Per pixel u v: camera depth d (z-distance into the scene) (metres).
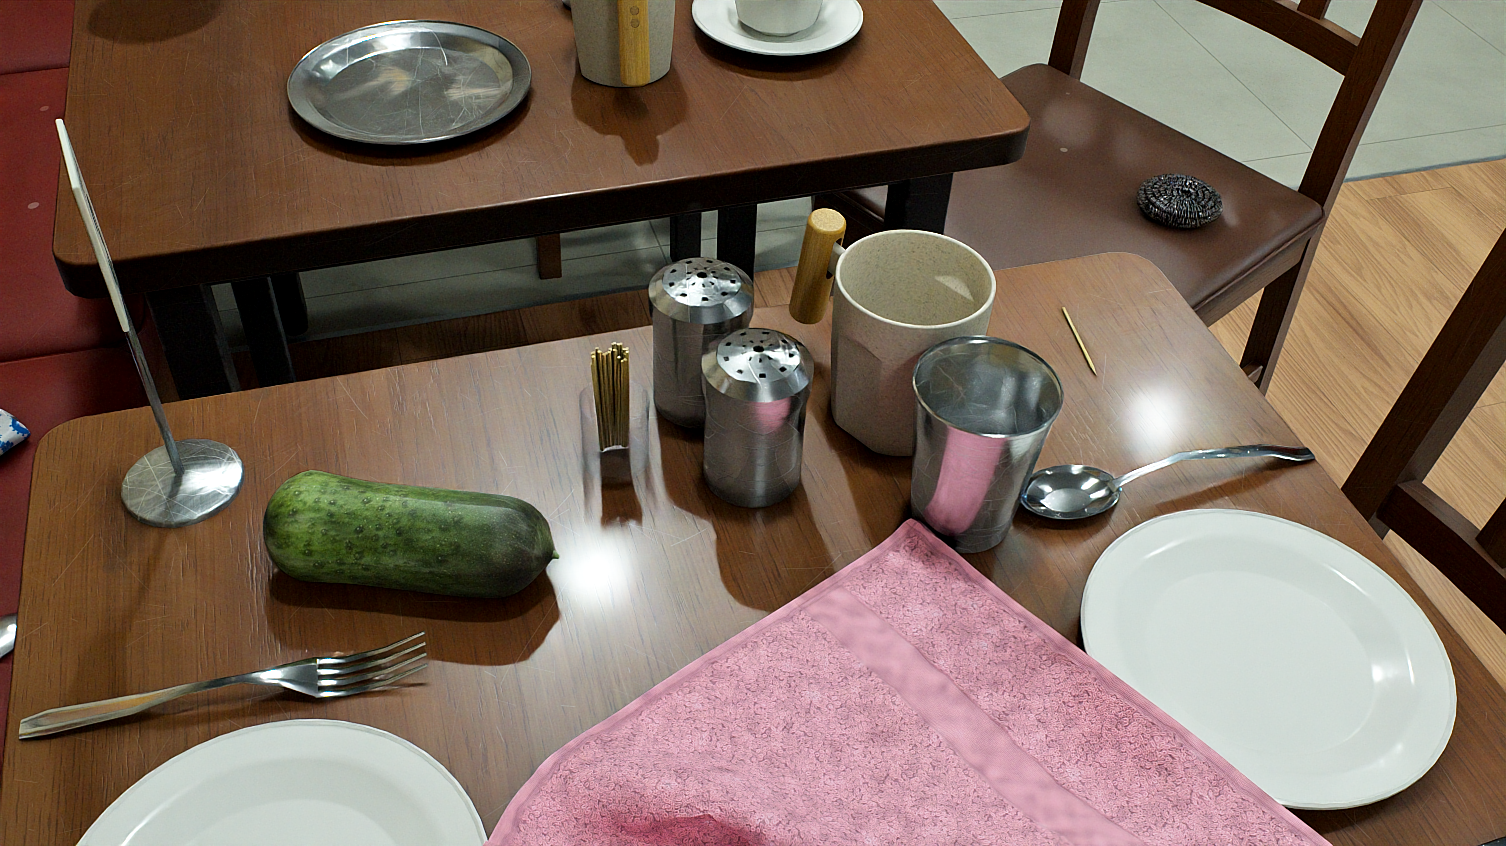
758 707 0.646
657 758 0.609
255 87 1.036
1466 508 1.810
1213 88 2.584
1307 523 0.752
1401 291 2.149
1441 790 0.632
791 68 1.087
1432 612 0.709
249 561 0.703
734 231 1.696
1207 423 0.807
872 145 1.010
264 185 0.944
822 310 0.810
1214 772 0.609
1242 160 2.406
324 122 0.983
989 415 0.731
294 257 0.917
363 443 0.767
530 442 0.773
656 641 0.677
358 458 0.759
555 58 1.084
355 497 0.669
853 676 0.661
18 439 1.143
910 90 1.070
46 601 0.679
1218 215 1.448
